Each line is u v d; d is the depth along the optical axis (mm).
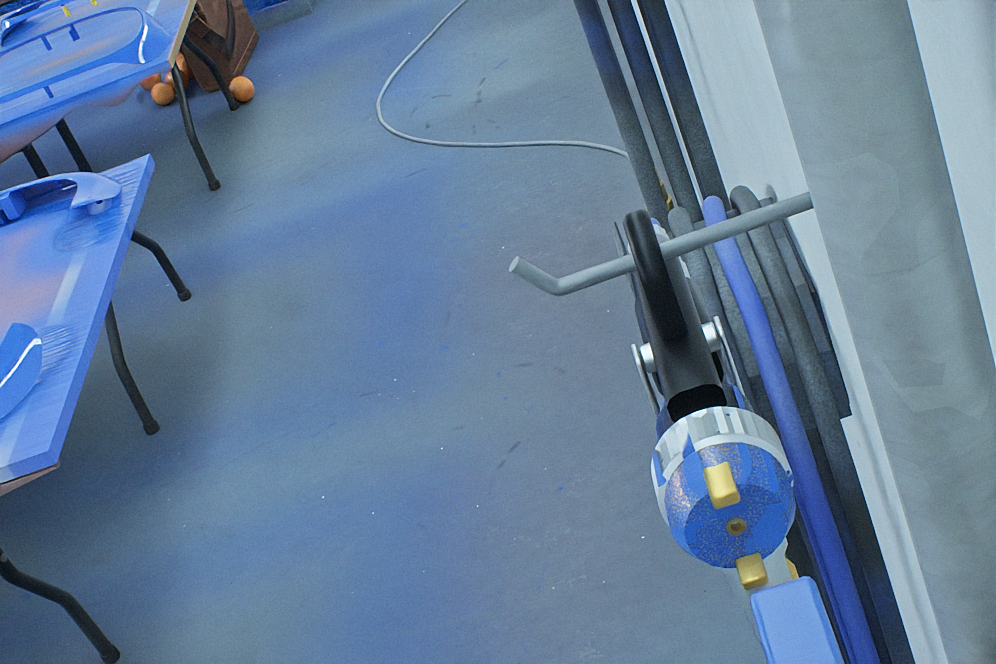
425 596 2523
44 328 1994
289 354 3377
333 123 4434
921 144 231
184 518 2979
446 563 2575
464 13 4814
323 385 3212
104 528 3053
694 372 486
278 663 2516
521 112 4018
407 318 3321
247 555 2801
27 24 3385
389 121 4293
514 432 2821
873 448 769
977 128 268
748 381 776
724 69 909
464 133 4037
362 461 2921
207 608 2710
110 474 3222
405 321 3313
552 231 3413
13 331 1928
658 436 499
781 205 506
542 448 2748
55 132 5303
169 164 4638
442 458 2835
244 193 4236
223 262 3906
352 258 3660
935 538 270
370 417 3041
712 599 2280
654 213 1243
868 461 838
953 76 273
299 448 3040
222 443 3163
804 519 1034
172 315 3754
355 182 4026
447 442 2872
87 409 3503
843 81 224
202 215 4213
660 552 2407
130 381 3252
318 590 2639
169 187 4478
